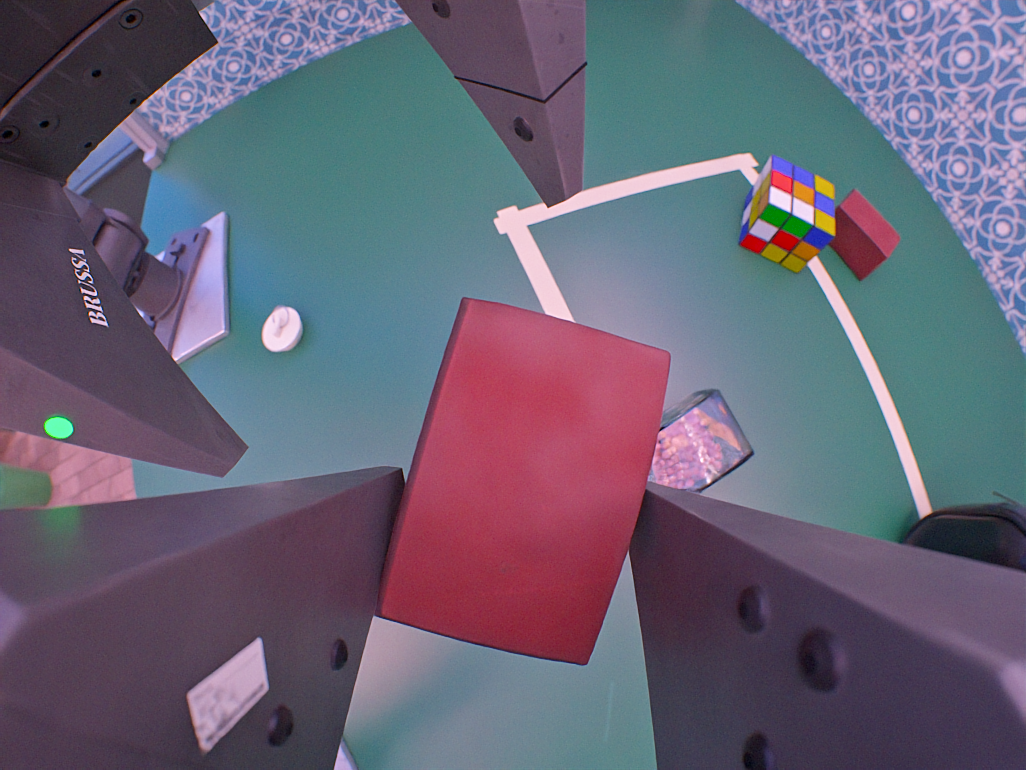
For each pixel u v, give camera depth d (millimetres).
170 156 489
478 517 82
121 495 1218
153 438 58
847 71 390
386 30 511
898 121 357
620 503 83
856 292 333
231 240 410
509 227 376
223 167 454
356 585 68
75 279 51
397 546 81
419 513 82
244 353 367
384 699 275
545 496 83
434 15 64
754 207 326
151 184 475
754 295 341
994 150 250
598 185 383
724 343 332
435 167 405
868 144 387
